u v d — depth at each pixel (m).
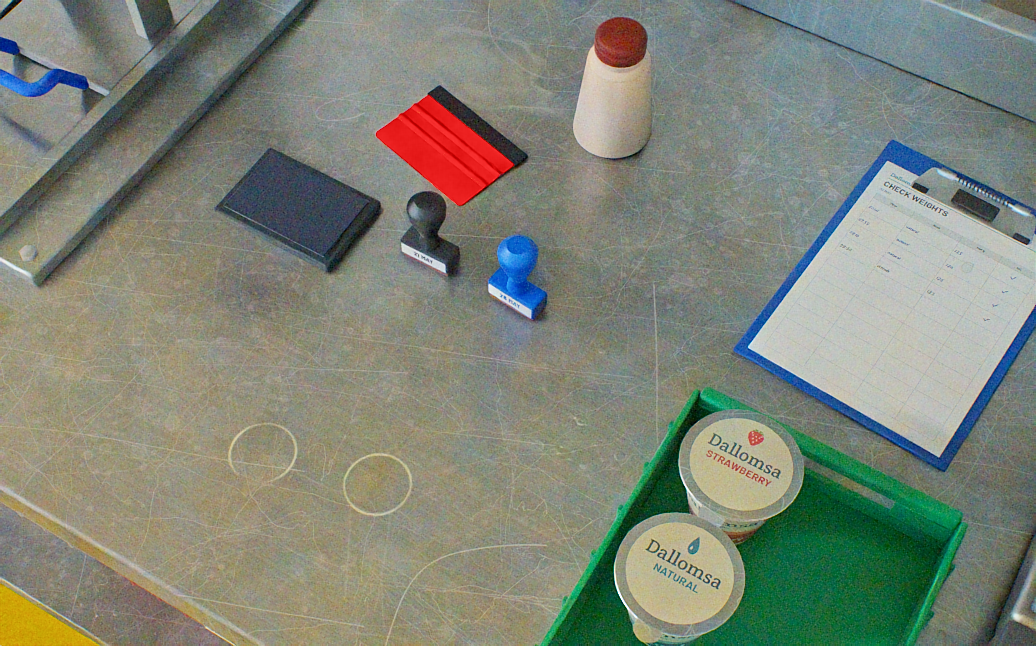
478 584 0.859
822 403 0.931
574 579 0.861
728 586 0.771
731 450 0.817
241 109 1.070
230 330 0.959
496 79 1.089
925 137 1.058
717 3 1.136
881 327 0.960
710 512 0.796
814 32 1.113
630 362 0.947
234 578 0.860
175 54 1.072
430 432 0.917
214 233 1.005
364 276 0.985
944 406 0.926
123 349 0.951
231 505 0.887
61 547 1.507
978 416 0.923
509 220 1.013
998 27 1.015
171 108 1.051
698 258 0.996
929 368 0.942
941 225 1.008
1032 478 0.901
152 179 1.032
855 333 0.957
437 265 0.977
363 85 1.085
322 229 0.994
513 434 0.916
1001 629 0.807
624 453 0.909
